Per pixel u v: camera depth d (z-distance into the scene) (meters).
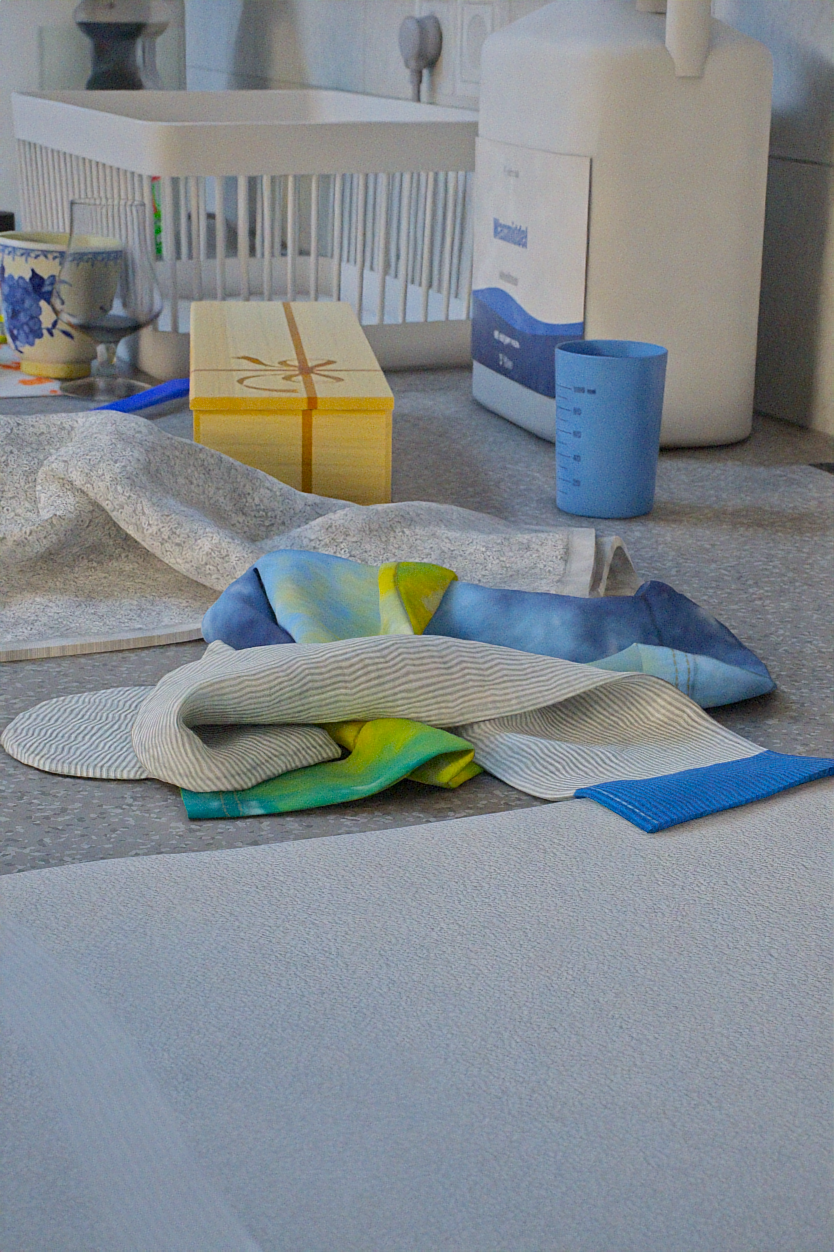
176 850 0.648
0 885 0.606
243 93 1.709
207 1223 0.447
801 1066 0.517
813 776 0.691
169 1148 0.475
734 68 1.159
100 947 0.572
